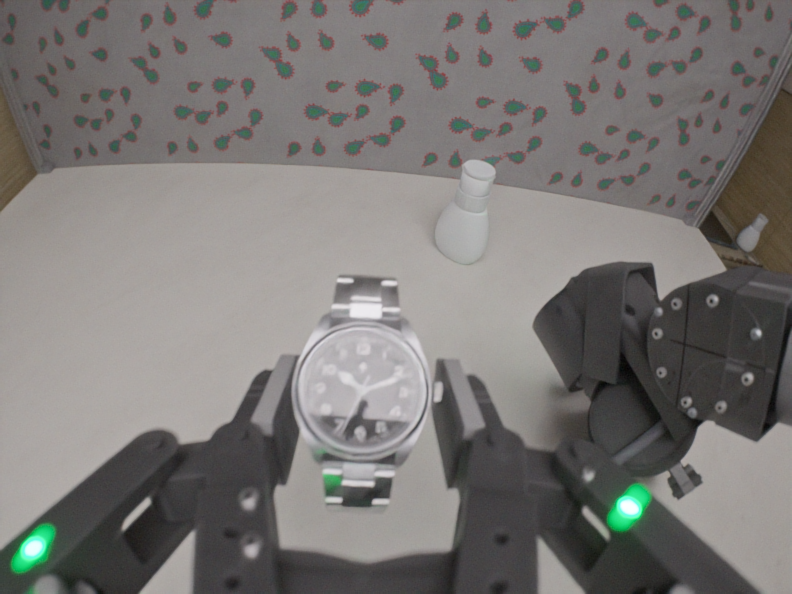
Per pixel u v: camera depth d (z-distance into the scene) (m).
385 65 0.473
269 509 0.061
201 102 0.509
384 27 0.433
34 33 0.380
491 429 0.085
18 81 0.433
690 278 0.508
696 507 0.279
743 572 0.227
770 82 0.385
